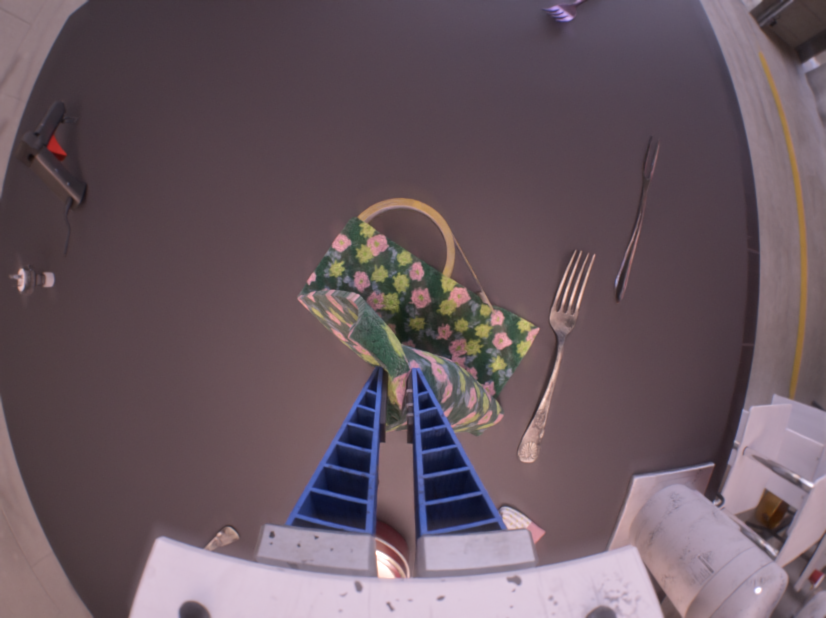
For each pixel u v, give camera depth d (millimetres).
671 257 287
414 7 284
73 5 320
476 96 288
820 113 916
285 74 294
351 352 305
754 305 285
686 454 296
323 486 94
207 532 327
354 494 97
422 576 64
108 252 314
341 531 72
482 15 282
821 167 1044
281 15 290
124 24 298
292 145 298
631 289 291
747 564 132
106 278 316
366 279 280
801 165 1067
